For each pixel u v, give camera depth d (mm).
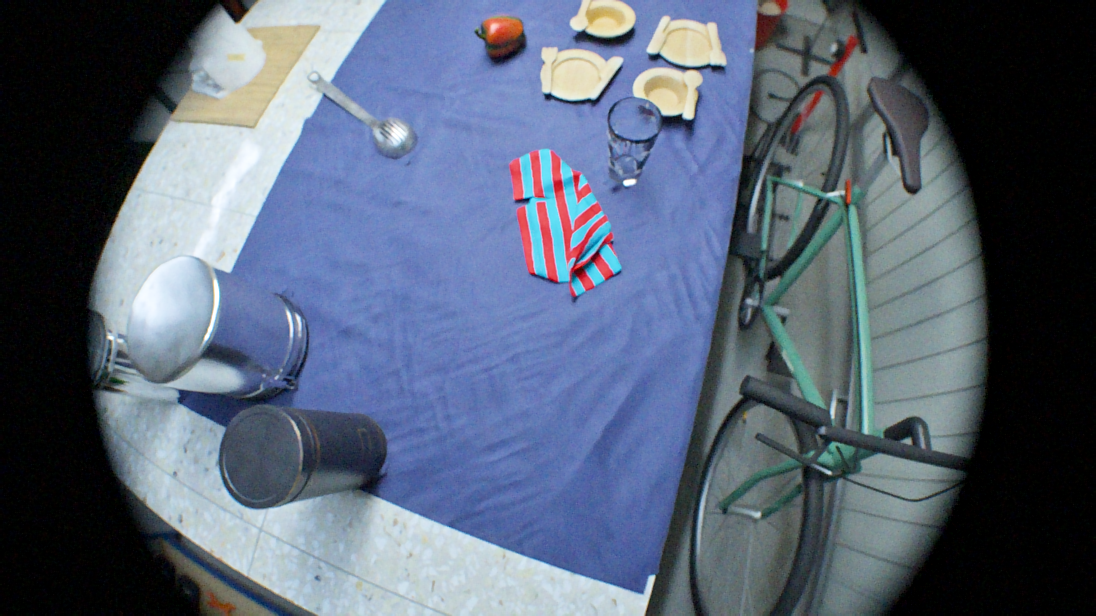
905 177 616
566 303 614
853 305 724
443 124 718
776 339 1034
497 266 639
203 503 570
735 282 1516
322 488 433
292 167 722
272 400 607
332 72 788
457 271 641
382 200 685
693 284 608
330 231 679
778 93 1742
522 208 653
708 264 614
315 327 633
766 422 1373
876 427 1173
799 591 656
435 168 697
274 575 536
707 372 1435
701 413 1399
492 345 605
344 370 611
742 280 1516
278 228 690
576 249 625
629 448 552
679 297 604
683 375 572
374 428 562
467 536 537
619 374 580
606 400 572
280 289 650
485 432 572
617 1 743
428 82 754
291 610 1304
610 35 718
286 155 736
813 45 1819
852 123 1648
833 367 1403
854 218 800
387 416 588
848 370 1371
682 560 1276
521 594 512
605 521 530
